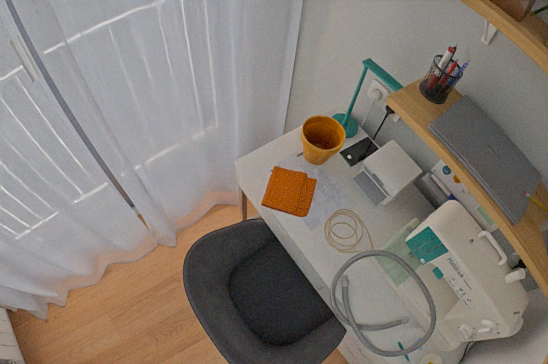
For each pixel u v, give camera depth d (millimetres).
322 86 1235
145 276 1512
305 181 972
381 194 906
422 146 917
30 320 1294
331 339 813
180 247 1609
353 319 742
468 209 835
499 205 514
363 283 819
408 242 693
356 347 1060
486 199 531
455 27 604
